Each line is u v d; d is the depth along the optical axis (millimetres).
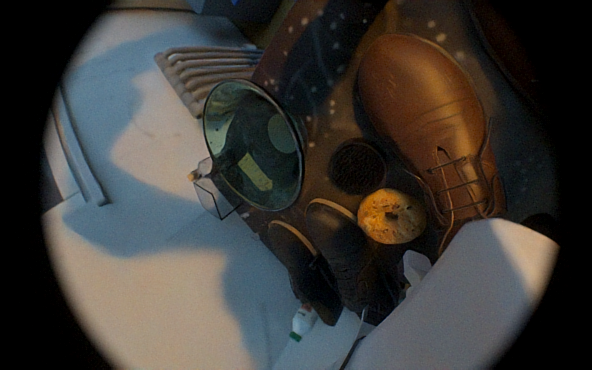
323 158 240
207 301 397
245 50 732
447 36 106
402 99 123
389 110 134
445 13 97
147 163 435
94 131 354
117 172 372
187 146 535
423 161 127
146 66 526
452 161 108
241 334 406
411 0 104
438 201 120
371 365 60
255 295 479
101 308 241
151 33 585
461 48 105
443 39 109
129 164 400
